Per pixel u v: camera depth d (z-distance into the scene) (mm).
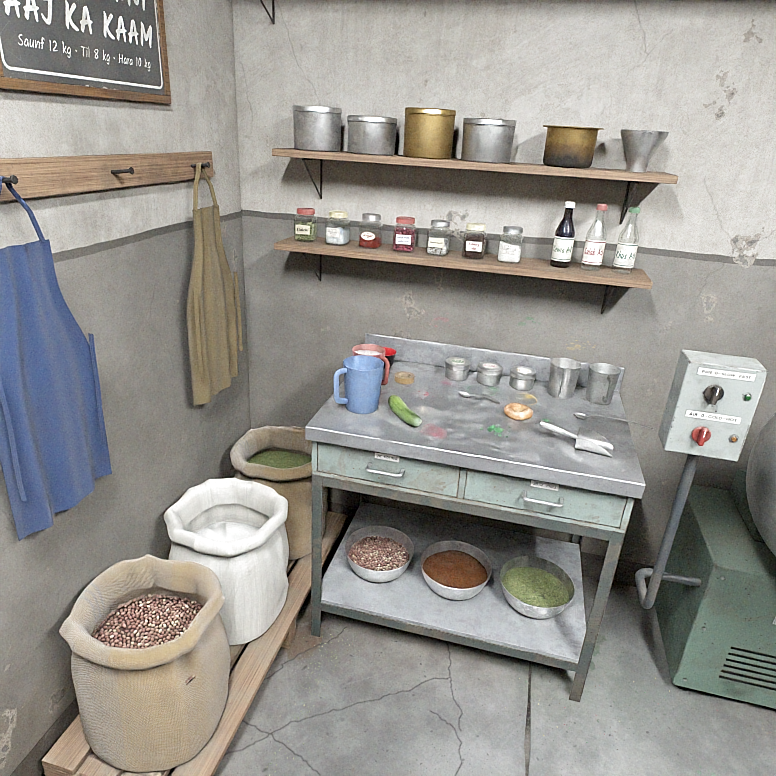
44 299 1273
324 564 2402
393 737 1734
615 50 1710
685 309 1930
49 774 1536
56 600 1533
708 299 1901
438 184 1975
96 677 1397
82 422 1444
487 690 1897
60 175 1314
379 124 1787
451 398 1931
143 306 1705
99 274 1510
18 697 1452
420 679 1922
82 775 1495
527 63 1777
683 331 1957
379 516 2436
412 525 2392
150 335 1758
